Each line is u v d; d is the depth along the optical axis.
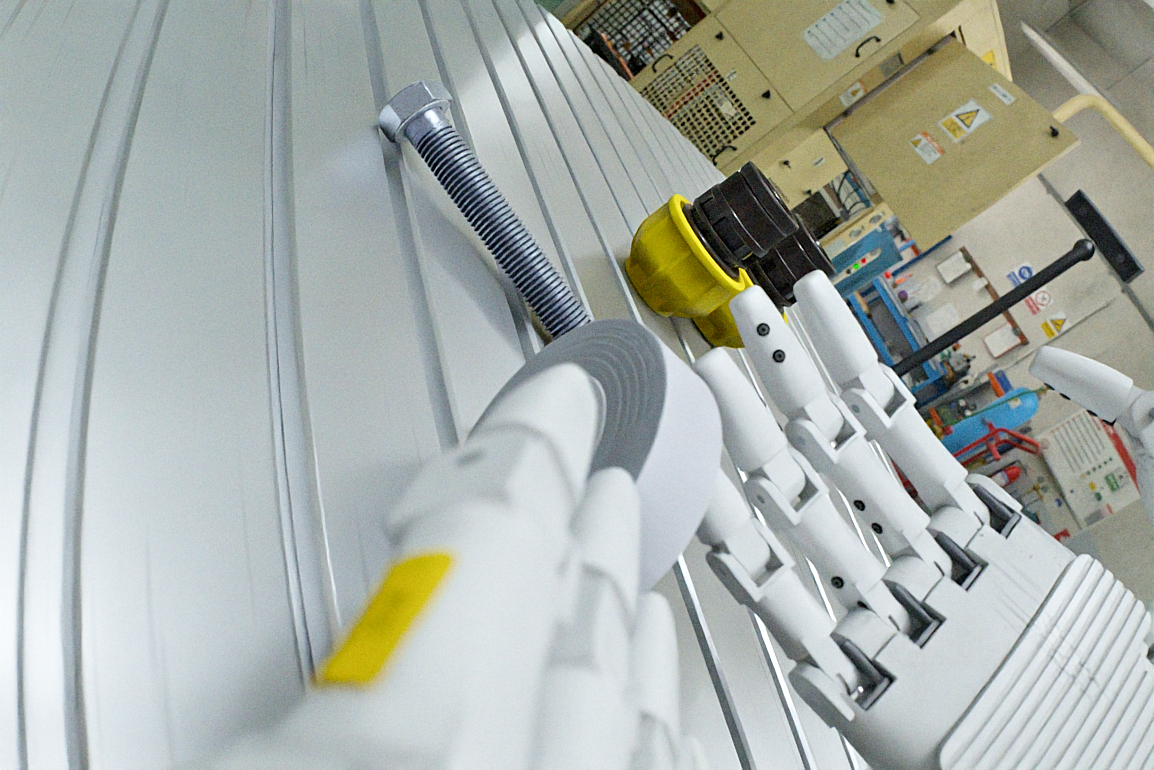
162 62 0.169
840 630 0.146
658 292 0.360
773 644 0.265
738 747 0.211
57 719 0.085
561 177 0.378
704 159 0.906
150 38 0.178
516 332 0.243
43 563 0.097
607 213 0.406
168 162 0.154
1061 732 0.112
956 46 2.055
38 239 0.114
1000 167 1.755
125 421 0.112
